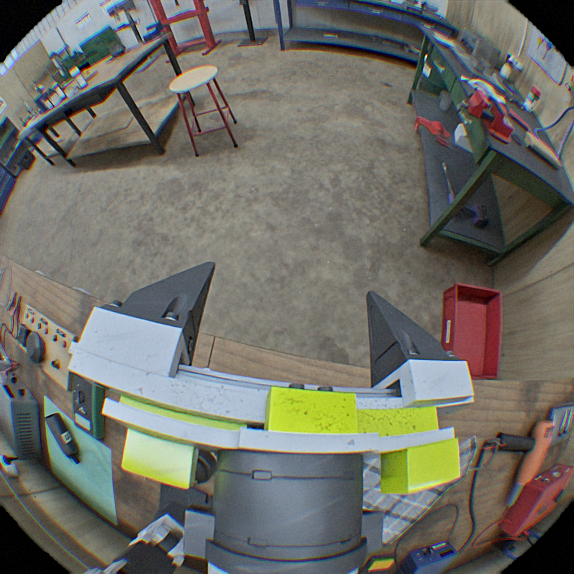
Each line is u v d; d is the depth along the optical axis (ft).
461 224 4.038
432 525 1.003
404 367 0.356
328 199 5.033
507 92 2.052
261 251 4.846
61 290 1.731
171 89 3.769
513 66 1.956
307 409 0.242
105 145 5.535
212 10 5.985
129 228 5.292
